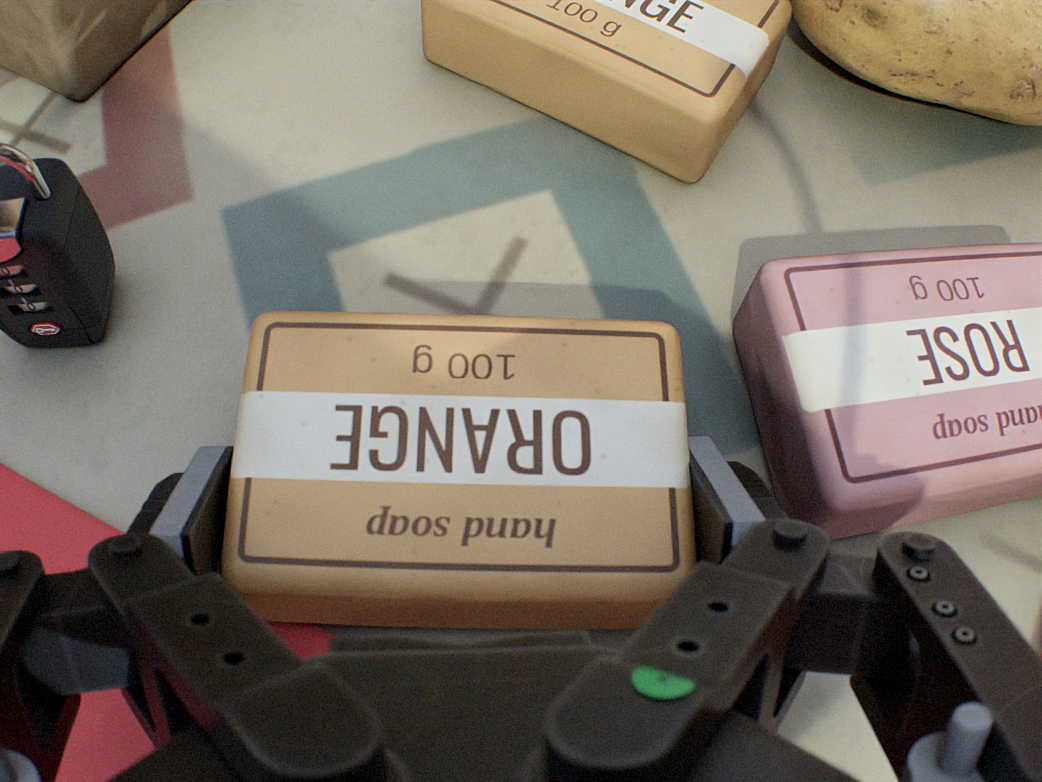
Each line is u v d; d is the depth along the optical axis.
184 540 0.129
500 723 0.092
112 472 0.176
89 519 0.170
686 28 0.197
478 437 0.153
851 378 0.163
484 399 0.156
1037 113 0.200
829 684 0.169
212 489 0.143
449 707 0.095
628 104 0.198
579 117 0.210
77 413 0.181
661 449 0.155
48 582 0.120
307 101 0.216
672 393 0.160
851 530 0.172
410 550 0.144
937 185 0.219
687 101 0.189
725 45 0.196
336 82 0.219
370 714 0.080
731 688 0.092
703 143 0.197
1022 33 0.179
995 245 0.180
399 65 0.222
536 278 0.200
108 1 0.196
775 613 0.103
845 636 0.126
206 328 0.190
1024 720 0.087
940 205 0.217
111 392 0.183
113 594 0.110
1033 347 0.169
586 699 0.083
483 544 0.145
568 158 0.213
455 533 0.146
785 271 0.171
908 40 0.190
